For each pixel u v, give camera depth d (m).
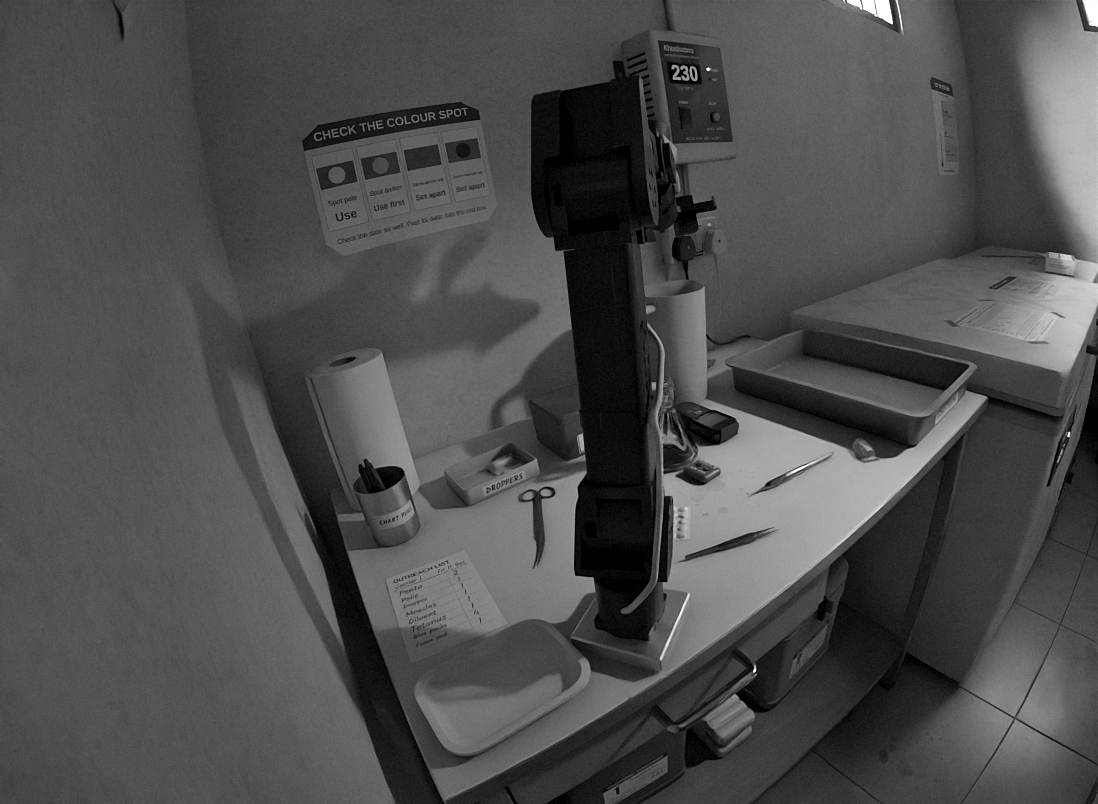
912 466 0.608
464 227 0.839
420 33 0.703
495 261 0.883
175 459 0.205
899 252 1.603
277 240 0.695
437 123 0.763
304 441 0.795
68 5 0.109
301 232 0.710
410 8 0.681
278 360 0.743
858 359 0.934
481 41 0.755
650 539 0.404
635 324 0.368
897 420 0.652
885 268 1.568
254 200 0.661
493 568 0.581
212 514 0.237
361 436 0.690
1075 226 1.541
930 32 1.478
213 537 0.223
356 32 0.655
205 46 0.550
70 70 0.126
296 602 0.369
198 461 0.244
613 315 0.368
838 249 1.390
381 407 0.702
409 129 0.744
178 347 0.269
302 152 0.676
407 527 0.649
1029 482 0.730
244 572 0.256
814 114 1.203
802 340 1.031
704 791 0.791
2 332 0.081
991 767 0.724
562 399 0.821
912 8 1.380
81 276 0.139
